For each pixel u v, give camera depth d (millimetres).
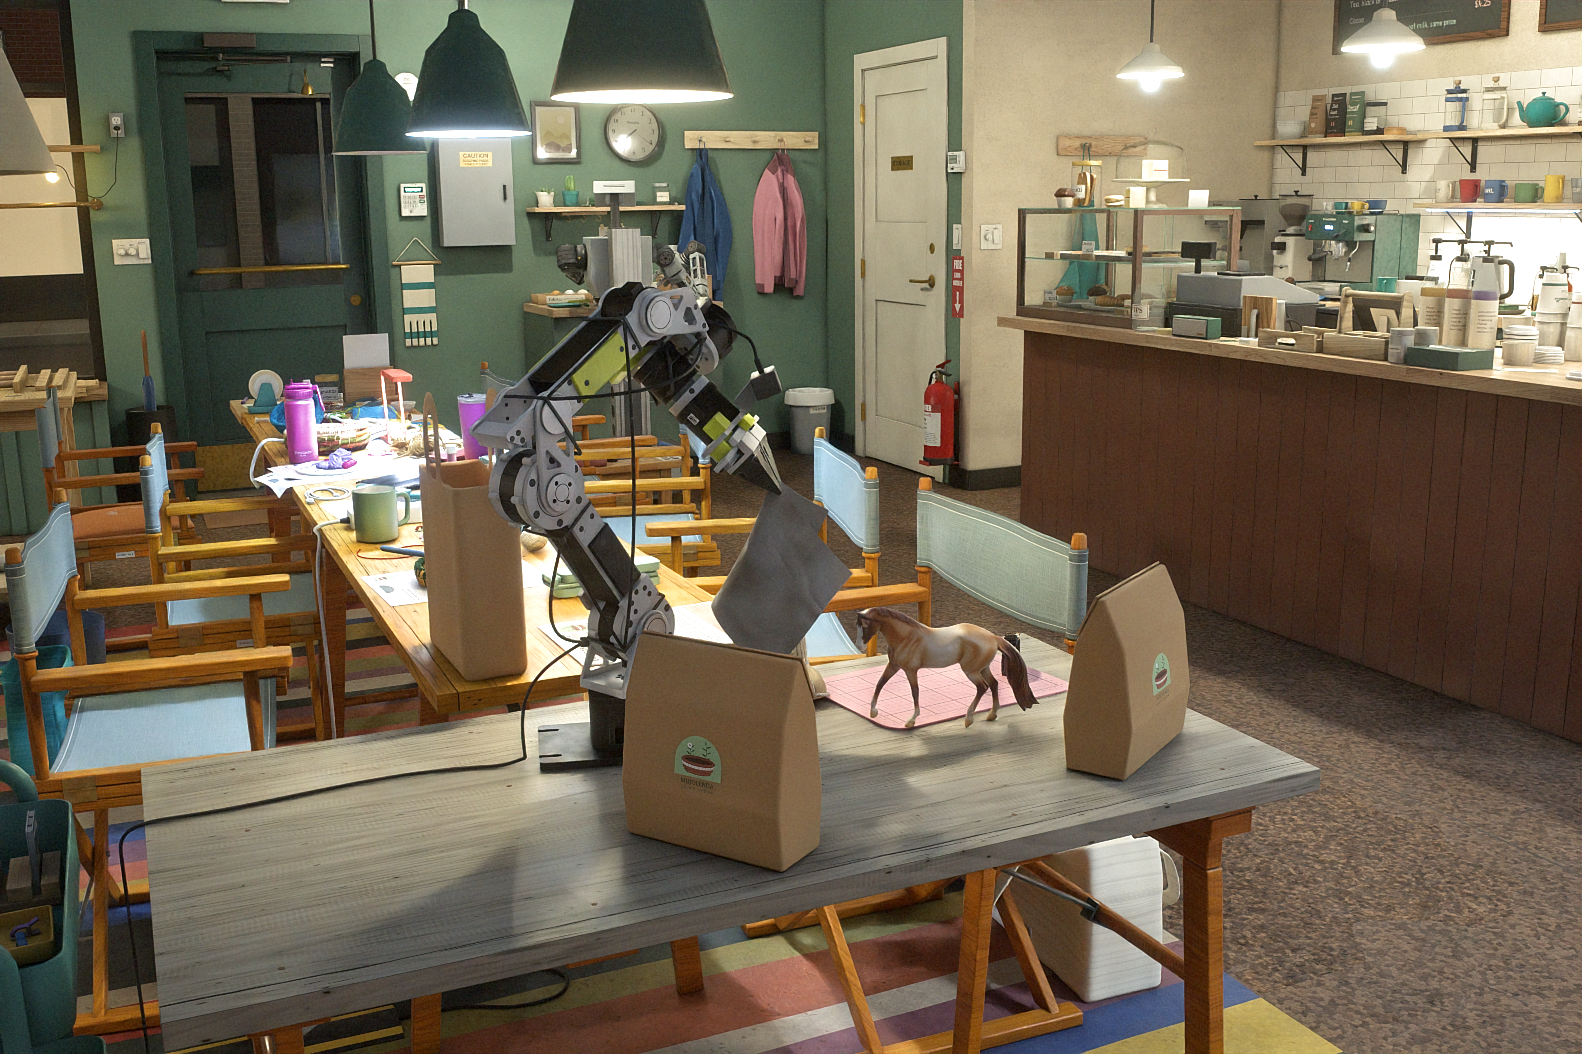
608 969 2697
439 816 1561
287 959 1263
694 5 2075
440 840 1502
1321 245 7255
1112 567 5478
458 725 1836
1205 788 1610
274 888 1397
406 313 7326
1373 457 4265
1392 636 4267
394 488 2763
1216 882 1695
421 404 7454
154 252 6778
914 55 7110
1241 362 4732
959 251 6955
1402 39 4214
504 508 1583
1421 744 3742
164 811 1577
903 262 7458
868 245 7778
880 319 7765
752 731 1409
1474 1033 2435
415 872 1430
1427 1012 2504
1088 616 1620
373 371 4634
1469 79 6350
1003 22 6690
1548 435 3718
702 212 7791
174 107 6844
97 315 6821
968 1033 2247
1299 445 4534
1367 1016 2497
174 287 6845
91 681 2343
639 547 3948
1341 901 2911
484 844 1492
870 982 2641
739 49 7795
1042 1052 2413
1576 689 3716
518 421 1531
